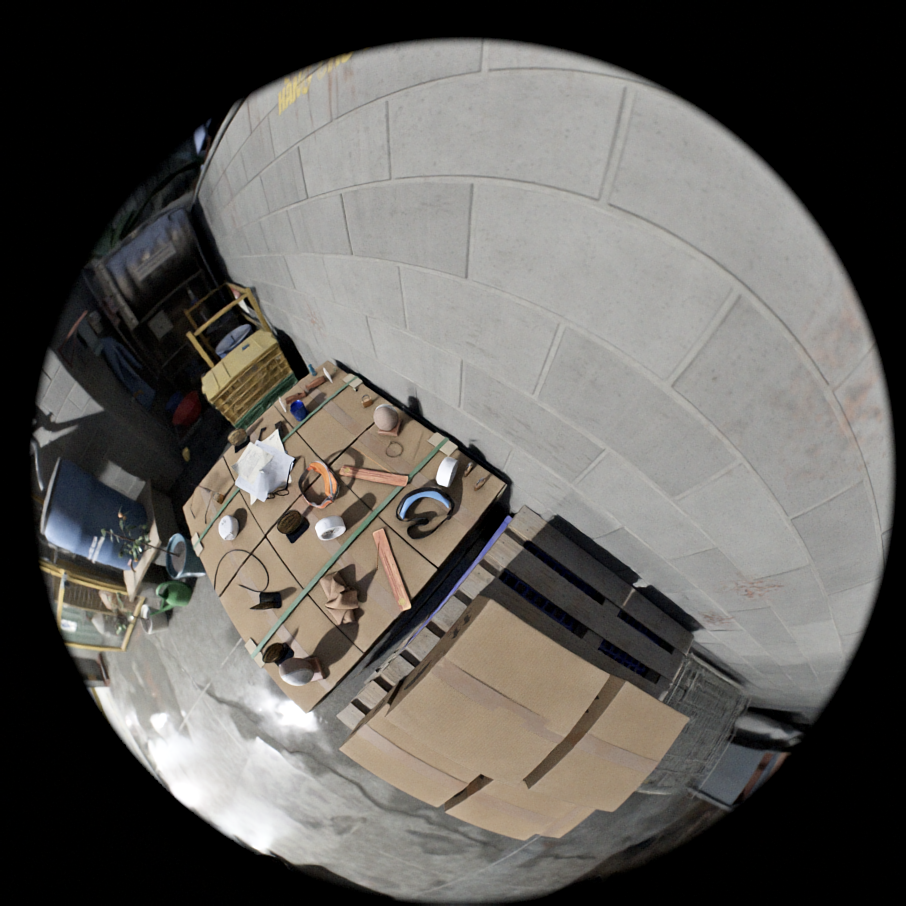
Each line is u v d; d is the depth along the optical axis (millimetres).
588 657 693
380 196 301
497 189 218
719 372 218
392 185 270
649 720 352
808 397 109
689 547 475
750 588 354
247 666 911
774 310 99
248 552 672
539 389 507
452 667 455
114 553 526
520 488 886
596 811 475
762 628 350
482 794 328
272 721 764
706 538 414
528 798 311
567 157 131
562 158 135
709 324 190
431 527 766
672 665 635
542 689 430
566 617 985
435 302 487
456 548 800
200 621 962
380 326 680
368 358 896
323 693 506
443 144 170
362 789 623
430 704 411
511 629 498
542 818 253
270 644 550
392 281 501
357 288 594
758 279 94
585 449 536
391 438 898
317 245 510
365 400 934
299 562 685
